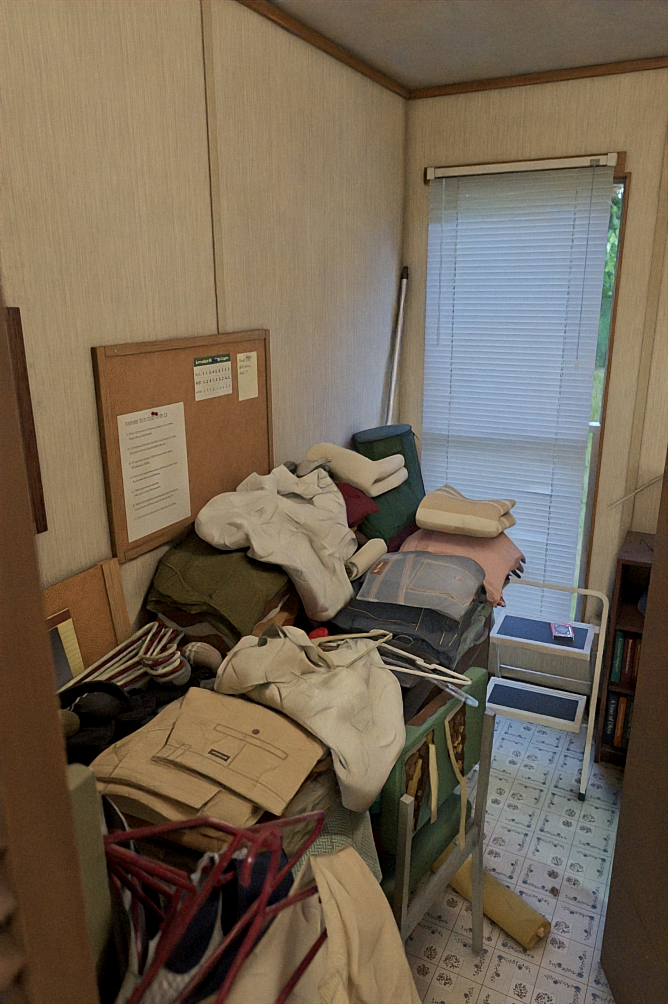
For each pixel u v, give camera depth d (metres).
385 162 2.511
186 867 1.052
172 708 1.238
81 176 1.350
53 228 1.309
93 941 0.578
